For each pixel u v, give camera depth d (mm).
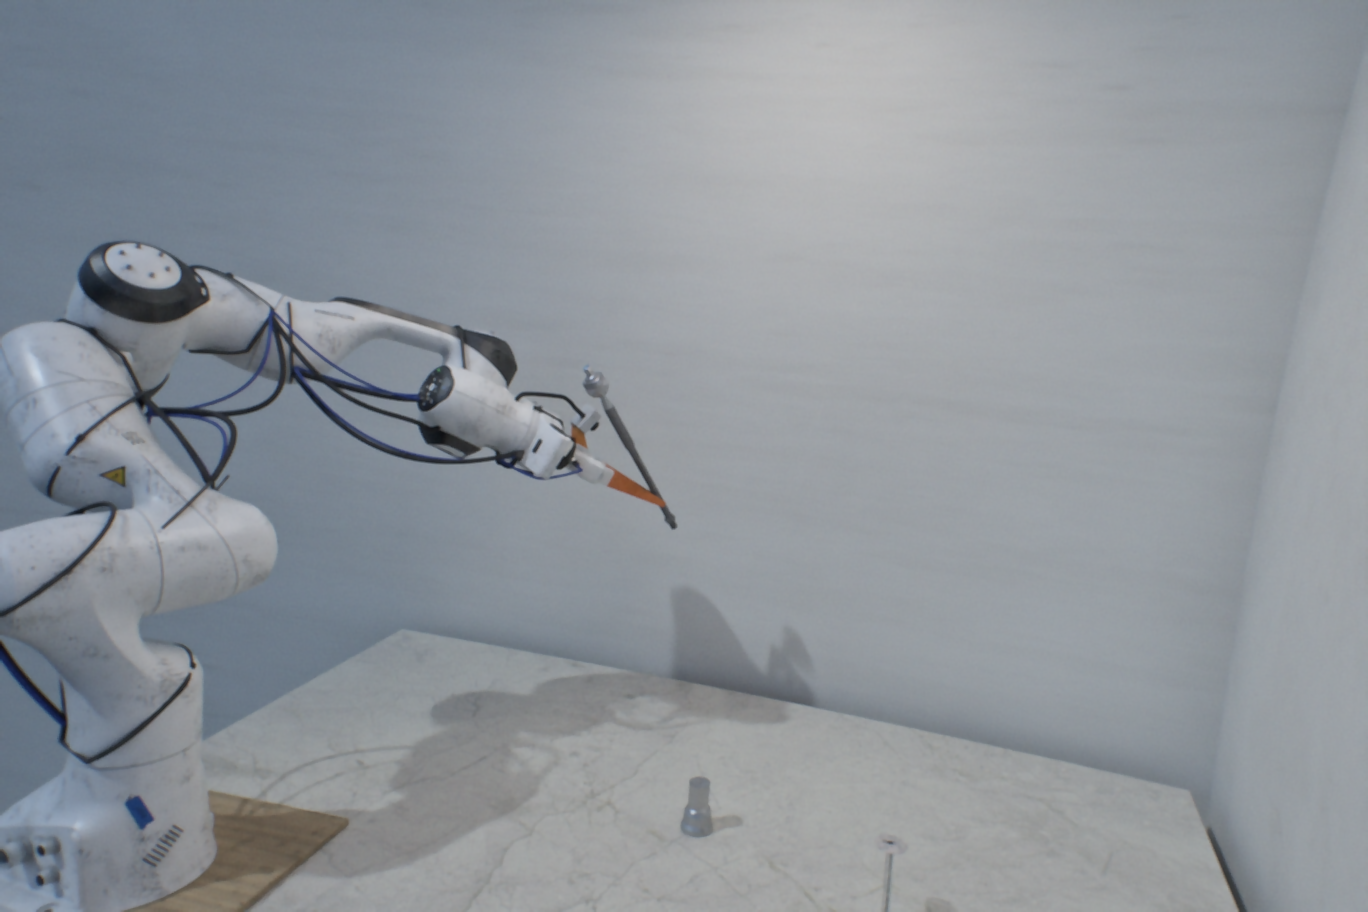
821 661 1634
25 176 1920
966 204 1456
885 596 1585
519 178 1649
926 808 1333
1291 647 1215
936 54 1438
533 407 1345
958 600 1552
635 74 1566
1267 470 1390
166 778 1057
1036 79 1407
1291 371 1351
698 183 1564
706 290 1588
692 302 1598
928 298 1492
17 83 1889
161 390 1922
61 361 1085
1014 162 1430
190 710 1068
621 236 1615
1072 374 1452
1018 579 1521
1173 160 1377
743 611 1659
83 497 1069
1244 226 1367
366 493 1835
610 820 1245
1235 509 1423
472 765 1355
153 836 1057
